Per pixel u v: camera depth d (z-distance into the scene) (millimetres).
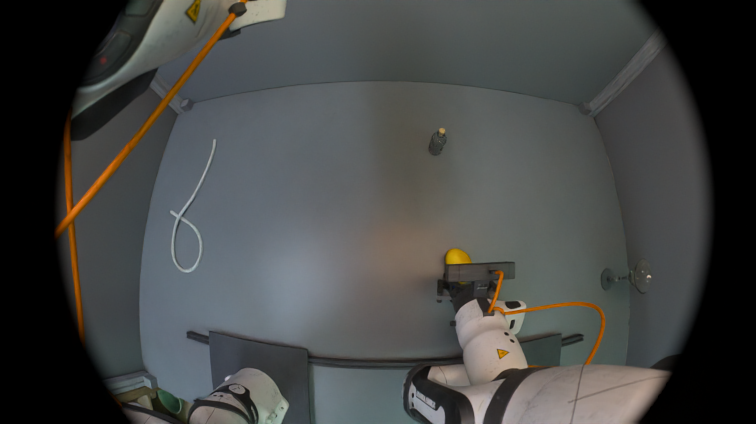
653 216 485
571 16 407
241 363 501
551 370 150
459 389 214
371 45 609
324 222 630
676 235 386
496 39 550
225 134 708
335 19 517
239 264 598
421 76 729
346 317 567
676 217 389
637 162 547
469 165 673
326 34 563
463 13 485
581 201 646
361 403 505
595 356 512
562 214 635
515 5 431
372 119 712
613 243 608
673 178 397
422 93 741
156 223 625
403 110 721
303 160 677
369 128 703
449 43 589
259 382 458
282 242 615
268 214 635
